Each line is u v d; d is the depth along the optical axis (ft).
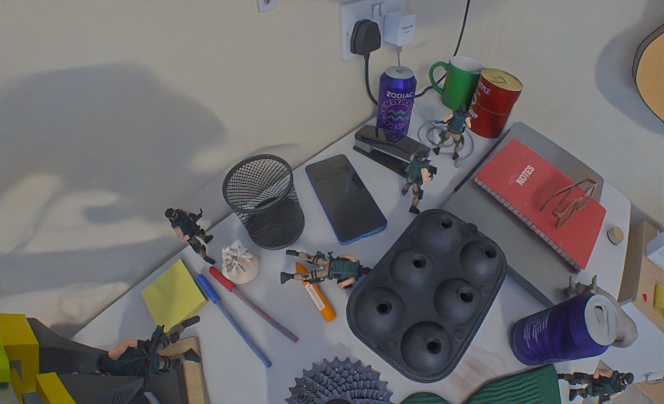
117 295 0.969
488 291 0.785
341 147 1.446
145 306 0.914
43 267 0.617
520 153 1.236
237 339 0.850
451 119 1.173
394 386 0.735
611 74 1.727
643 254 1.681
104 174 0.691
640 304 1.398
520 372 0.701
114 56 0.532
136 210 0.858
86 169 0.632
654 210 1.861
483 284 0.805
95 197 0.700
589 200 1.018
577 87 2.125
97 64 0.507
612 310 0.458
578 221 0.952
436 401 0.676
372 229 1.091
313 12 0.913
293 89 1.100
